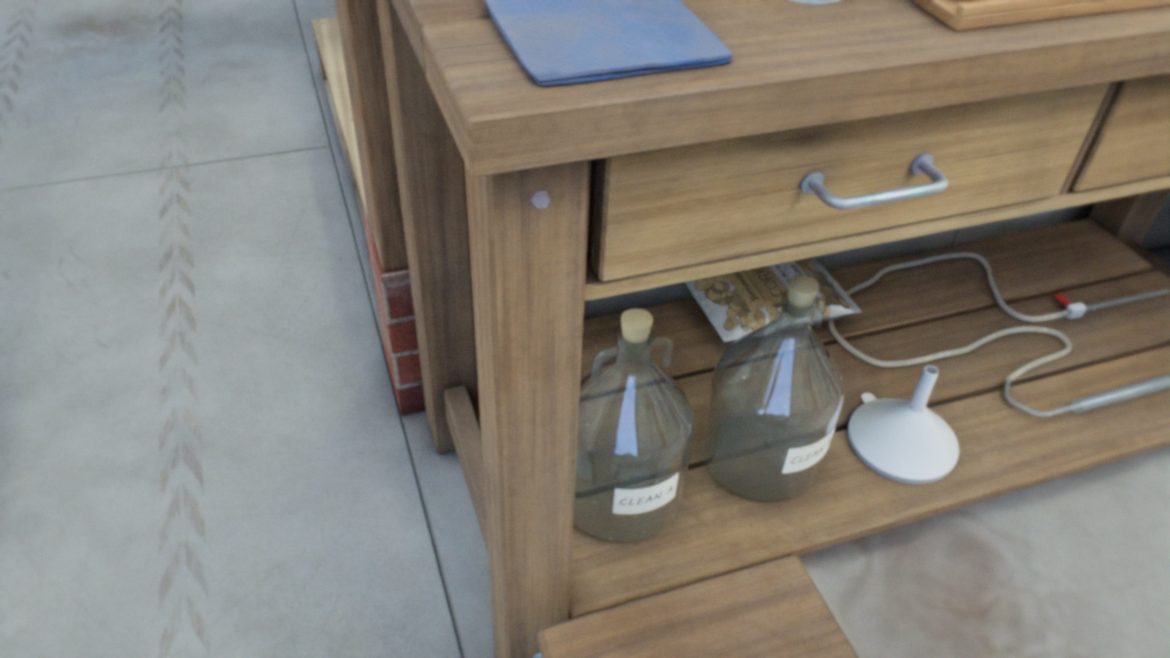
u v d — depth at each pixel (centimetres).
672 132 62.2
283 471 147.1
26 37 261.2
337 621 127.6
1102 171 87.1
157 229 194.7
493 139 57.8
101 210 199.1
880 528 123.0
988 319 155.6
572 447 86.5
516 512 90.4
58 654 122.2
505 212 65.6
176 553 134.8
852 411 137.8
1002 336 152.4
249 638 125.1
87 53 255.2
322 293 181.0
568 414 83.1
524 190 64.9
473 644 125.8
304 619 127.6
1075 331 154.2
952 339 151.3
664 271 76.6
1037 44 68.5
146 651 123.1
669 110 60.9
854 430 132.8
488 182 63.7
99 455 148.0
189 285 181.2
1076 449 133.8
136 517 139.3
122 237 192.1
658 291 159.4
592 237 73.7
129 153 217.0
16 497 141.1
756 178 72.5
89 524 137.9
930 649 128.1
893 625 130.7
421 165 113.4
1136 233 177.7
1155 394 143.3
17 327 170.0
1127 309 159.3
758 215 75.3
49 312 173.5
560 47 62.8
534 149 59.3
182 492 143.1
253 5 284.6
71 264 184.6
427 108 108.6
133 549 135.0
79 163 212.8
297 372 164.1
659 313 153.2
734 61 63.9
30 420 153.0
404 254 135.2
